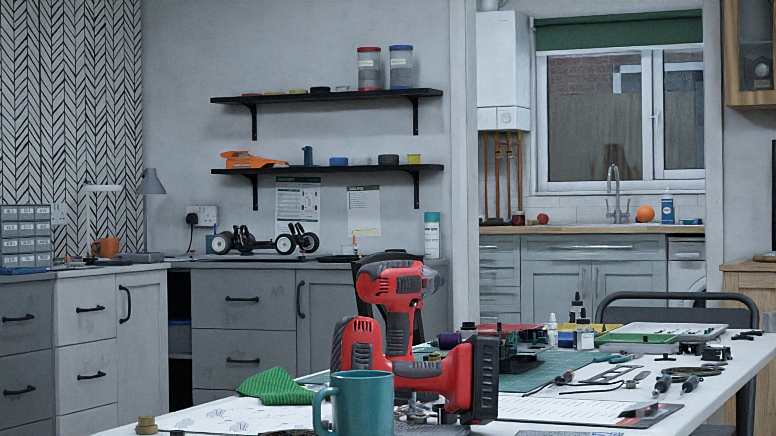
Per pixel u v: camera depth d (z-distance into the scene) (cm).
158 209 612.6
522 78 801.1
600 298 742.9
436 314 547.8
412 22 565.7
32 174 541.9
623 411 193.4
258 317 544.4
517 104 791.5
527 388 225.6
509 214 817.6
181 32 607.0
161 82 611.2
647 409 201.0
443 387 181.0
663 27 784.3
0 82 523.9
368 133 573.8
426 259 553.7
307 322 536.4
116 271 517.7
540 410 201.5
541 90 819.1
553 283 753.6
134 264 540.3
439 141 561.9
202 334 554.2
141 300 537.1
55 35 556.3
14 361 463.0
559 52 806.7
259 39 592.4
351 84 576.4
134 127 609.9
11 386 461.4
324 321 534.5
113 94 594.7
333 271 531.9
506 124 791.1
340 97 562.5
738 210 517.0
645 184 796.3
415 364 181.1
